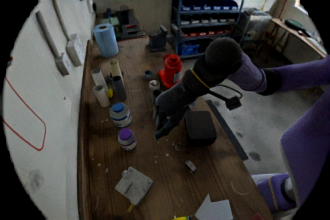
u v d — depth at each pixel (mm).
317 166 354
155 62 1038
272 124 1798
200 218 470
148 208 488
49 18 494
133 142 594
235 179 557
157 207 491
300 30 1999
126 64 1015
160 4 2017
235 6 2170
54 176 311
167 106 294
